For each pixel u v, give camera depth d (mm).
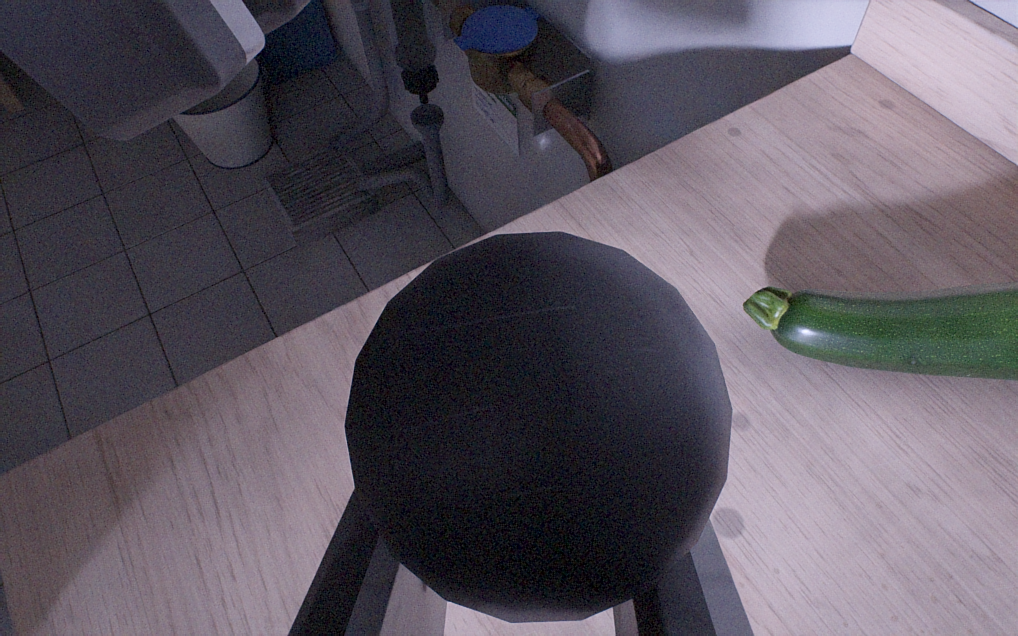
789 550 314
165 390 1375
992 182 427
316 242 1565
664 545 53
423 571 54
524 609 53
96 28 59
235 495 341
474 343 52
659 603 62
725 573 65
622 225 422
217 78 61
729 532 320
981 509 320
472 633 302
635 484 51
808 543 315
